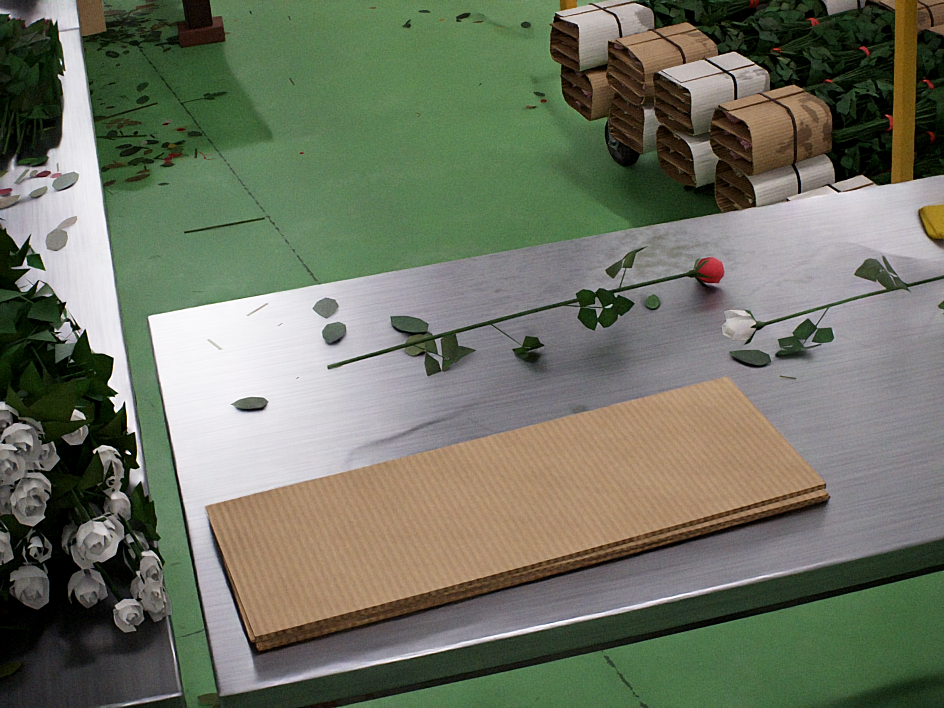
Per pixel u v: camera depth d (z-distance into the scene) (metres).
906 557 1.659
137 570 1.704
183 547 3.112
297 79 4.970
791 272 2.123
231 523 1.744
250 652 1.599
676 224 2.254
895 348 1.955
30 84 2.705
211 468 1.863
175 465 1.874
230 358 2.056
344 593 1.635
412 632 1.606
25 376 1.635
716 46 3.788
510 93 4.753
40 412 1.597
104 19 5.449
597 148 4.405
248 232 4.161
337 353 2.046
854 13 3.878
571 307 2.093
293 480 1.832
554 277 2.159
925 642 2.728
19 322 1.831
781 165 3.450
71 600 1.685
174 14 5.550
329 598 1.630
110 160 4.598
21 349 1.724
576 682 2.727
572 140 4.458
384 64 5.012
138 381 3.616
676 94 3.609
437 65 4.972
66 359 1.879
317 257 4.021
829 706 2.626
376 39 5.191
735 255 2.171
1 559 1.569
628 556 1.676
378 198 4.259
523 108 4.658
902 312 2.021
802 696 2.651
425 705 2.710
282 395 1.977
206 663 2.835
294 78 4.978
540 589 1.645
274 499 1.773
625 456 1.788
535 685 2.729
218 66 5.115
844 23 3.853
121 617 1.608
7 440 1.574
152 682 1.573
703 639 2.787
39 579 1.635
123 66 5.190
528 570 1.652
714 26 3.862
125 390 2.013
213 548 1.741
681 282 2.123
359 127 4.638
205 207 4.299
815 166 3.499
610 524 1.692
